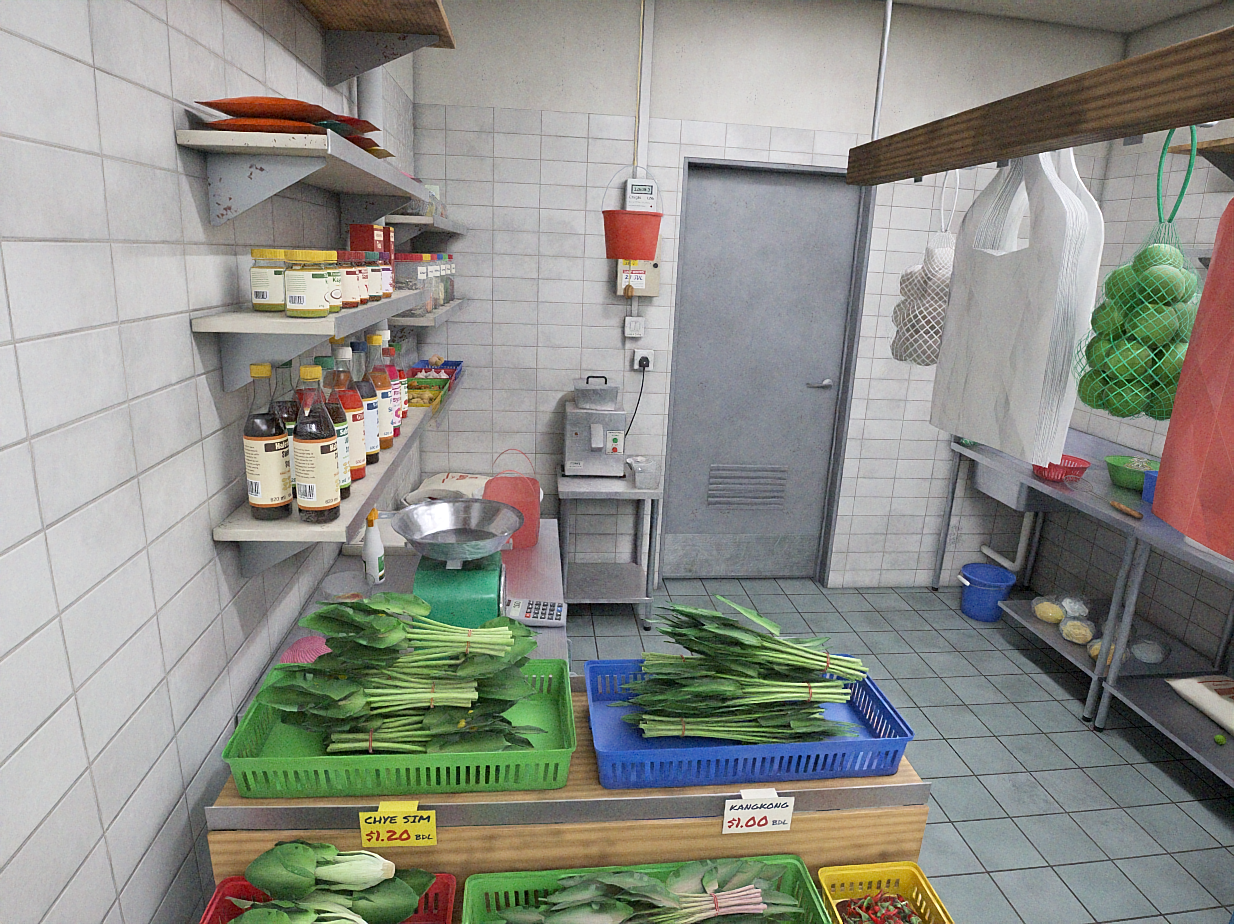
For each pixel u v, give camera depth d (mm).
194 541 1123
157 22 960
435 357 3071
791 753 1041
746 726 1125
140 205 942
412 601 1114
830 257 3481
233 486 1273
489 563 1428
